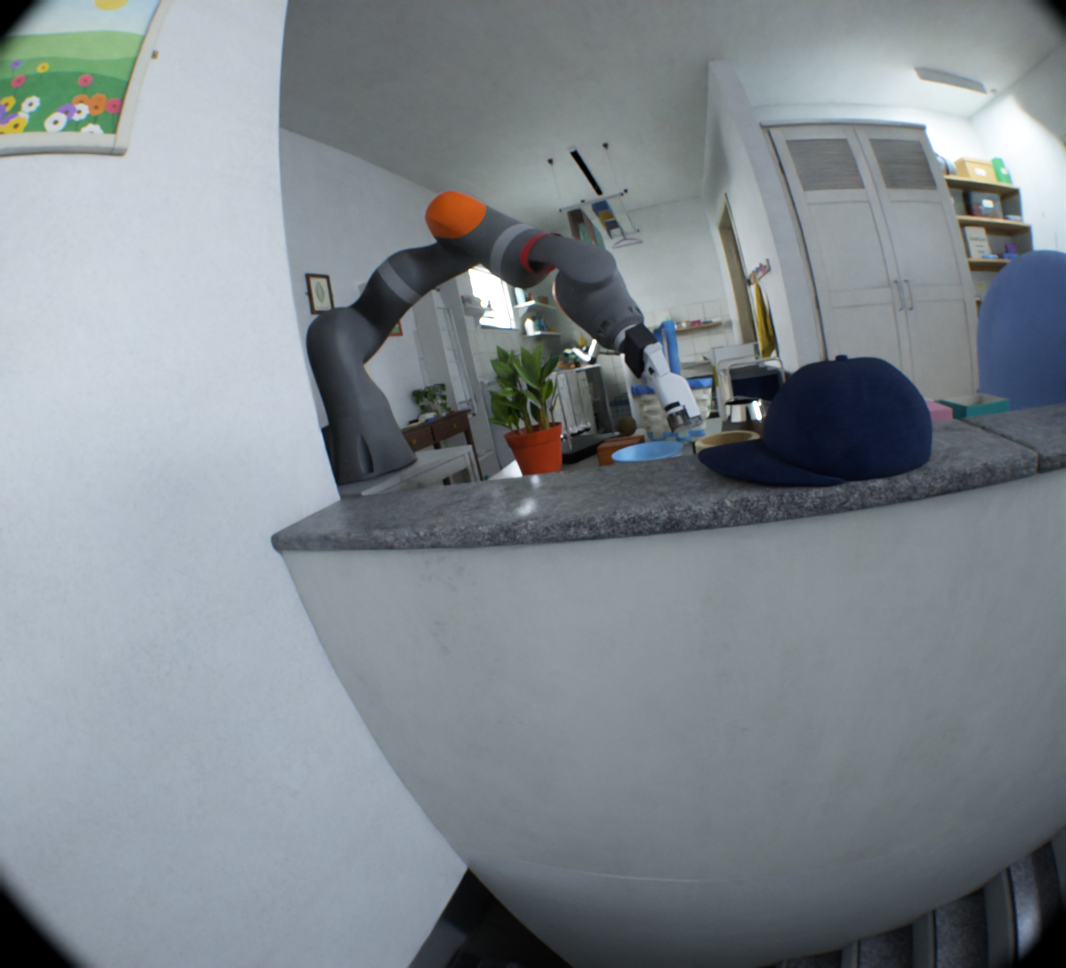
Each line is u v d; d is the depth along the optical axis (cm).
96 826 14.4
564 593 40.2
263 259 53.4
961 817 30.1
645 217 445.8
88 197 23.2
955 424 33.5
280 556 53.9
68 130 15.3
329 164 194.5
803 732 36.1
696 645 37.3
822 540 31.0
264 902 28.8
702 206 420.6
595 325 71.4
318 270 192.5
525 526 38.1
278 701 47.3
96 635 25.7
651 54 159.2
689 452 72.4
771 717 36.8
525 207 390.8
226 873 26.8
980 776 28.0
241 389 50.4
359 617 51.7
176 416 40.3
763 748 38.2
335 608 53.0
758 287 244.9
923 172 138.5
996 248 169.9
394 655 51.6
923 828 33.2
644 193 395.8
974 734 28.0
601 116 230.8
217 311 46.1
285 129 158.2
